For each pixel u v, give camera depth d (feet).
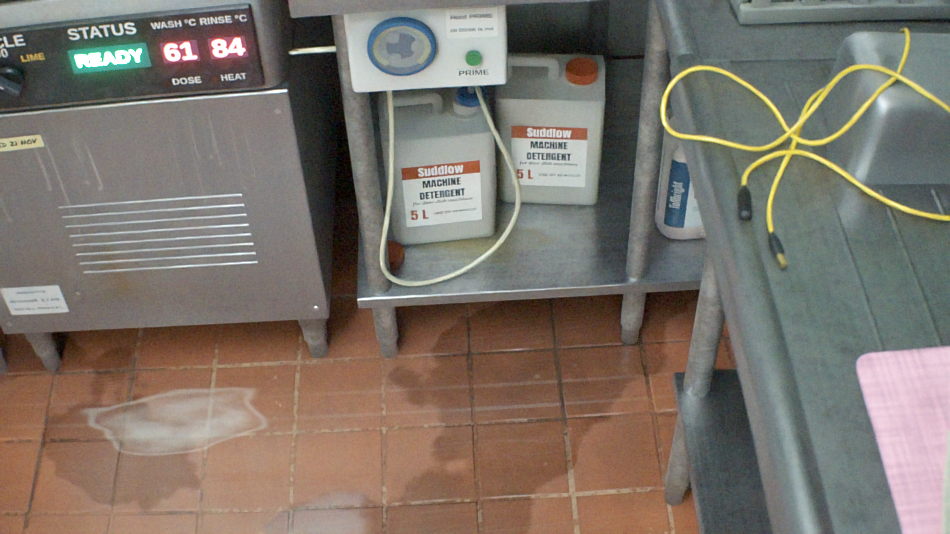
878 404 3.264
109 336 7.251
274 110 5.495
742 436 5.361
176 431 6.746
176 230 6.045
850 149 3.894
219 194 5.883
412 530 6.262
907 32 3.909
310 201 6.051
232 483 6.495
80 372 7.065
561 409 6.776
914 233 3.732
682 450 5.868
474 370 6.985
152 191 5.842
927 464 3.115
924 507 3.022
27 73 5.181
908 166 3.847
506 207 7.030
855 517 3.016
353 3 4.940
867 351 3.411
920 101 3.695
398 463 6.556
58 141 5.555
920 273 3.612
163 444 6.683
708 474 5.230
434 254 6.792
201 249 6.175
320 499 6.408
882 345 3.421
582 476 6.456
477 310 7.294
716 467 5.253
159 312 6.540
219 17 5.030
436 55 5.302
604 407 6.766
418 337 7.166
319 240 6.356
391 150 5.816
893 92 3.720
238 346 7.163
